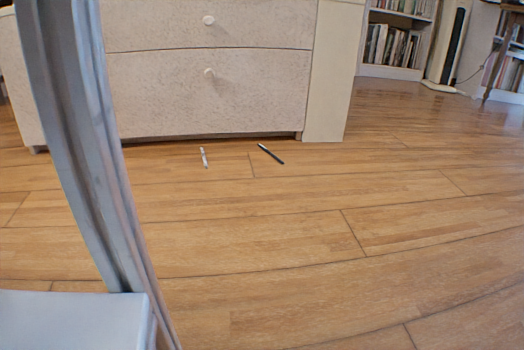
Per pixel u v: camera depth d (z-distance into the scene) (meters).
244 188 0.723
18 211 0.586
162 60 0.739
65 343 0.159
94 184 0.147
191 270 0.500
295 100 0.875
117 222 0.164
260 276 0.499
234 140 0.951
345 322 0.424
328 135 0.965
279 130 0.925
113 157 0.161
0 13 0.553
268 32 0.746
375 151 0.943
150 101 0.797
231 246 0.556
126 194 0.178
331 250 0.558
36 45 0.102
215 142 0.933
